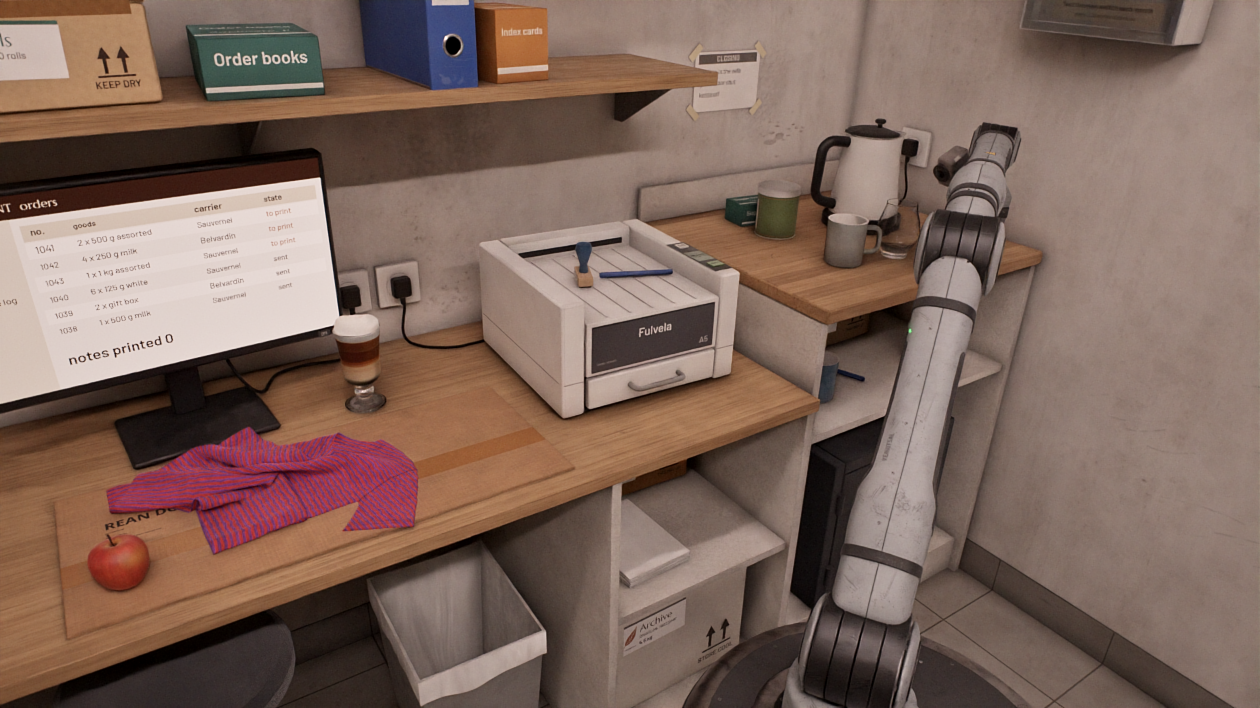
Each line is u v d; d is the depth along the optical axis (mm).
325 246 1400
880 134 1828
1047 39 1729
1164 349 1676
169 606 1011
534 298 1418
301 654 1874
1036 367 1923
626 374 1451
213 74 1115
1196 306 1608
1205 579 1710
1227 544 1659
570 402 1416
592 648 1539
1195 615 1744
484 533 1906
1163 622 1806
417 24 1242
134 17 1054
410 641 1749
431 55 1236
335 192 1527
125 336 1258
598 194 1851
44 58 1015
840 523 1858
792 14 1962
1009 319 1922
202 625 1002
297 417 1418
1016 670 1927
